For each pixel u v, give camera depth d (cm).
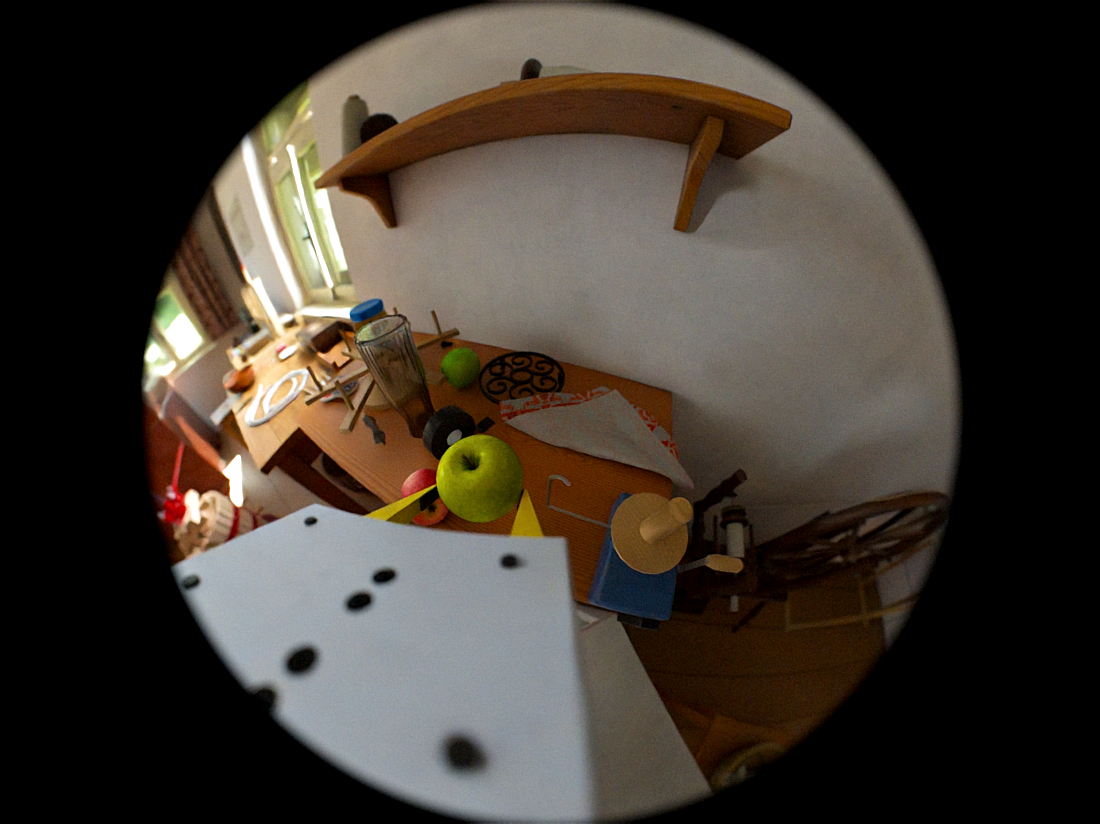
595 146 22.8
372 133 17.5
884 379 21.8
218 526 30.7
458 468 16.4
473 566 6.2
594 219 31.6
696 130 13.5
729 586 29.5
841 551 27.6
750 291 29.2
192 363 73.2
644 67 11.4
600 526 29.3
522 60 13.3
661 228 28.9
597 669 24.2
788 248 21.5
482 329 57.0
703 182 21.3
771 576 51.2
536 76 12.1
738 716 35.2
